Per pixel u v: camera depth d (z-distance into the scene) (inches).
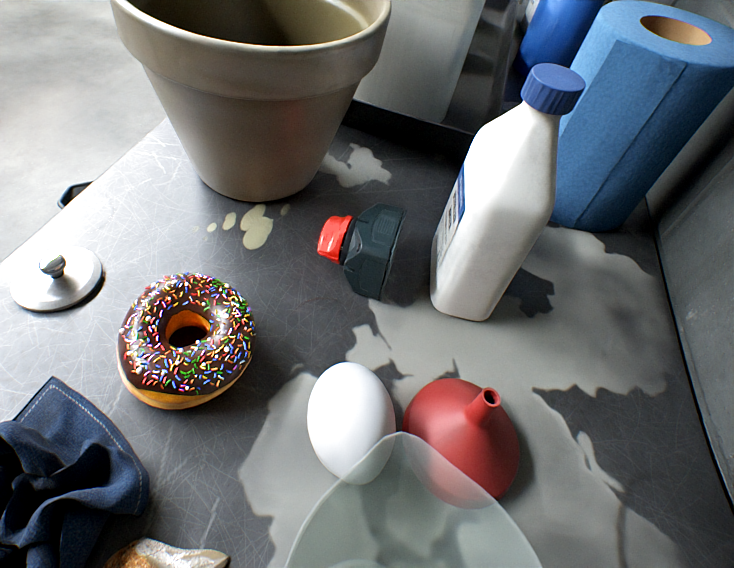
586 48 20.02
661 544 14.26
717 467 16.31
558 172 21.71
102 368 15.25
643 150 19.72
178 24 20.56
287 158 18.81
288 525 13.05
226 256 18.93
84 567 12.06
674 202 23.02
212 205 20.76
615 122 19.35
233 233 19.81
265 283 18.29
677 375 18.17
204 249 19.03
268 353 16.33
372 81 26.50
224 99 15.75
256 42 22.95
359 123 26.00
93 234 18.82
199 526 12.78
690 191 22.04
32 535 10.84
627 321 19.59
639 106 18.65
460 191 17.00
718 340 17.50
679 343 19.56
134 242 18.81
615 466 15.46
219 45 14.00
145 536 12.52
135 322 14.55
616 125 19.39
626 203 21.90
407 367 16.70
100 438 13.79
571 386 17.16
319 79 15.53
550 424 16.07
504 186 14.29
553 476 14.94
